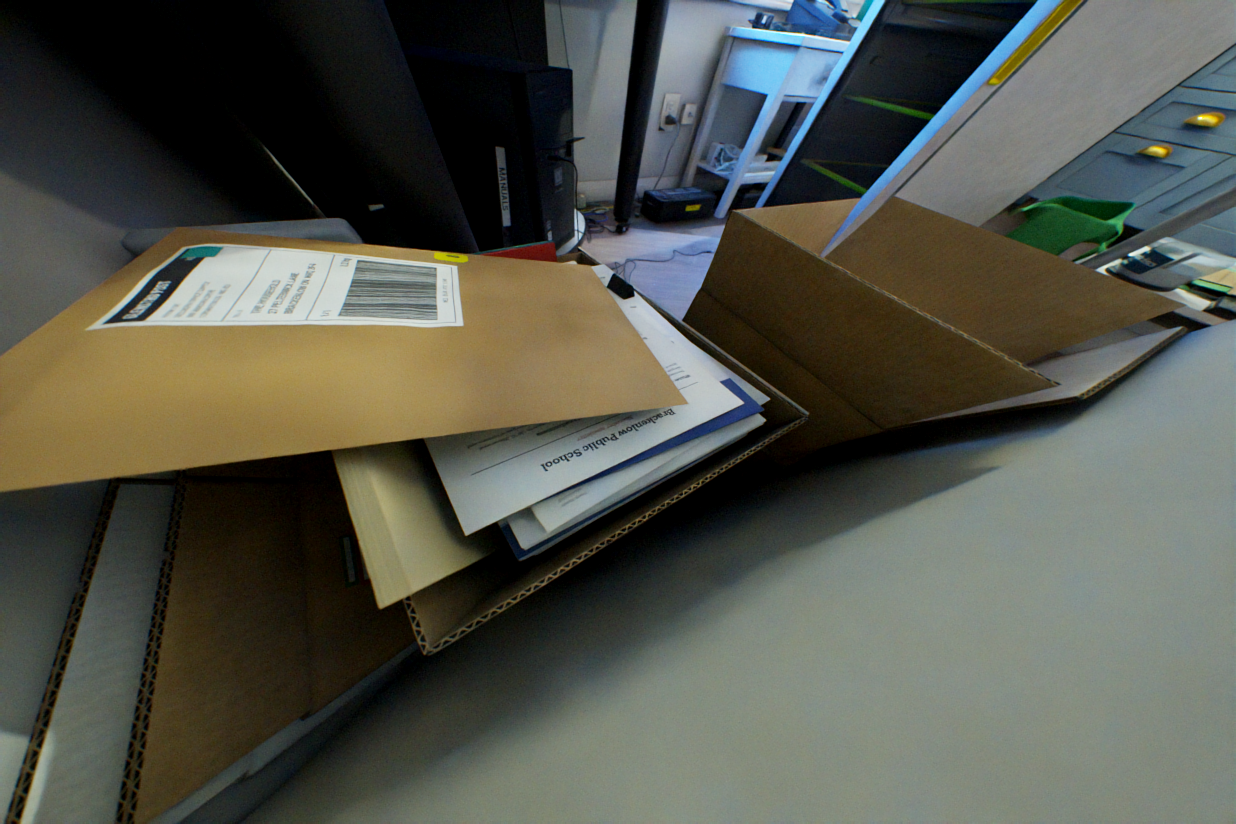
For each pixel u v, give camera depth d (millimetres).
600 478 186
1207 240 1229
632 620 153
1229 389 117
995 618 69
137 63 411
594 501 177
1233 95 1078
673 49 904
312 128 634
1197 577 59
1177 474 86
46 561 133
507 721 115
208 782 134
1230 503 71
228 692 149
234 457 109
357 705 224
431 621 141
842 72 742
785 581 124
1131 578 64
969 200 747
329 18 172
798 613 101
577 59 836
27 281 179
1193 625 52
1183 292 694
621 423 200
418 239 310
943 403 188
